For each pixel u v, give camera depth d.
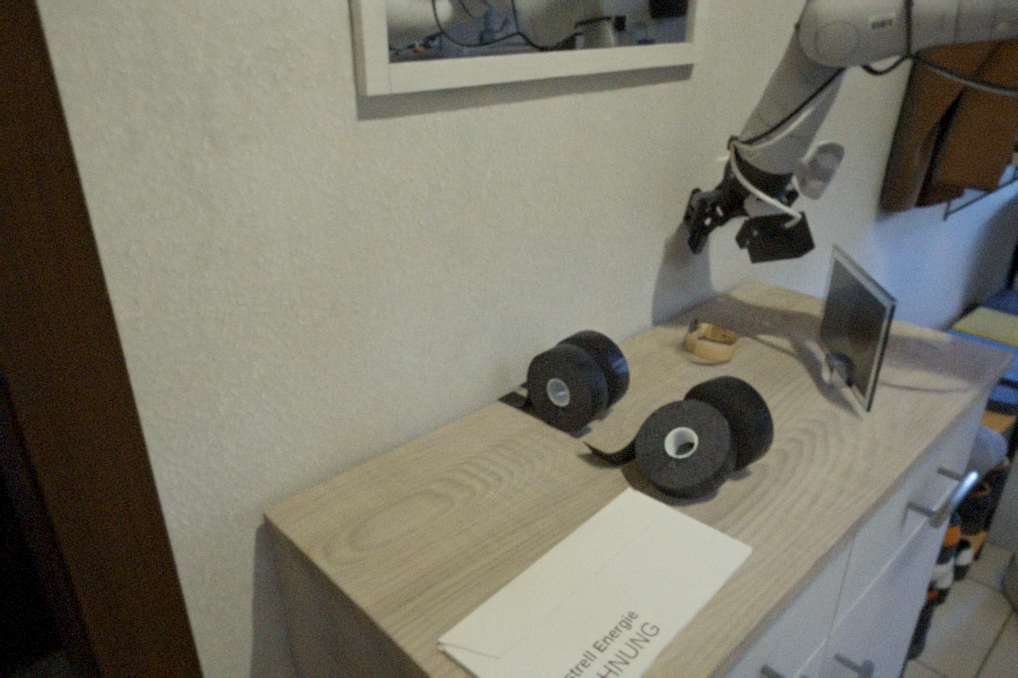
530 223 0.759
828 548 0.584
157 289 0.515
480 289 0.738
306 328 0.610
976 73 1.229
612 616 0.511
